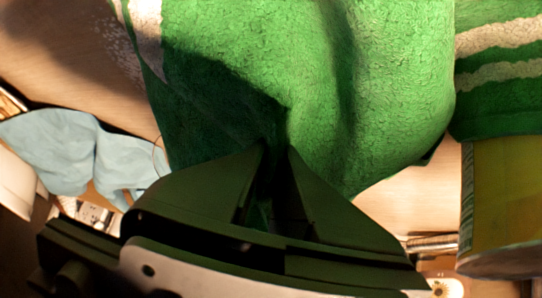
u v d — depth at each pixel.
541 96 0.118
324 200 0.091
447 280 0.380
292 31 0.133
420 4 0.087
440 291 0.374
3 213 0.889
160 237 0.057
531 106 0.119
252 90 0.127
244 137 0.144
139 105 0.284
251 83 0.126
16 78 0.321
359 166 0.131
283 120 0.131
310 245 0.064
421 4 0.087
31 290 0.636
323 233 0.071
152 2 0.132
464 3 0.121
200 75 0.133
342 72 0.130
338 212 0.085
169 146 0.175
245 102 0.132
